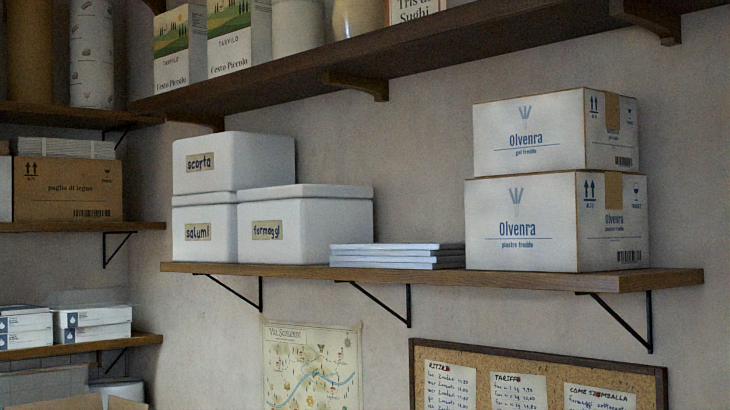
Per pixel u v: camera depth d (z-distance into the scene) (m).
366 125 2.011
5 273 2.708
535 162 1.356
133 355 2.946
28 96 2.582
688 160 1.393
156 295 2.819
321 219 1.834
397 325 1.923
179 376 2.695
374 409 1.980
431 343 1.812
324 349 2.122
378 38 1.622
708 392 1.363
